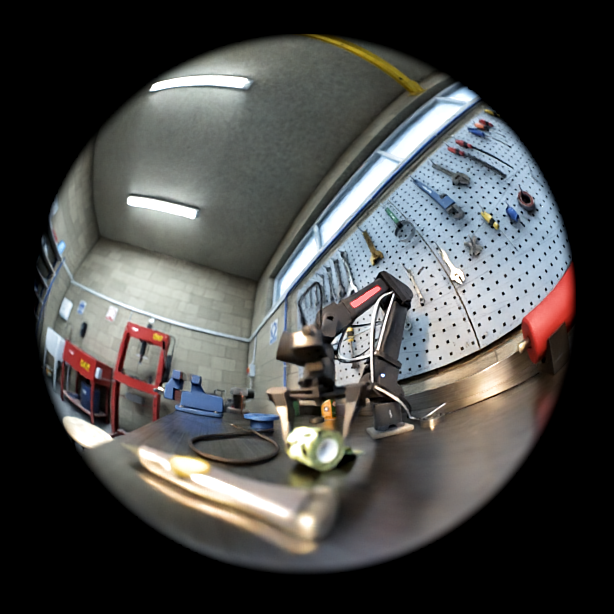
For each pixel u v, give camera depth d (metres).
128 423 0.932
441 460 0.070
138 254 2.110
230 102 0.703
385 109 0.774
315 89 0.677
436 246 0.449
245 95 0.663
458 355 0.320
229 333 2.614
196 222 2.096
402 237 0.596
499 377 0.184
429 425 0.189
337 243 1.088
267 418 0.399
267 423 0.407
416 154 0.496
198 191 1.671
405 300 0.396
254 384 1.946
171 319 2.132
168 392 0.442
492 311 0.249
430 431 0.164
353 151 1.207
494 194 0.201
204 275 2.834
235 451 0.176
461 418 0.148
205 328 2.416
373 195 0.771
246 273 3.219
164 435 0.144
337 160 1.508
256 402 1.730
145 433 0.113
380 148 0.991
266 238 2.549
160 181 1.320
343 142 1.299
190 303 2.446
